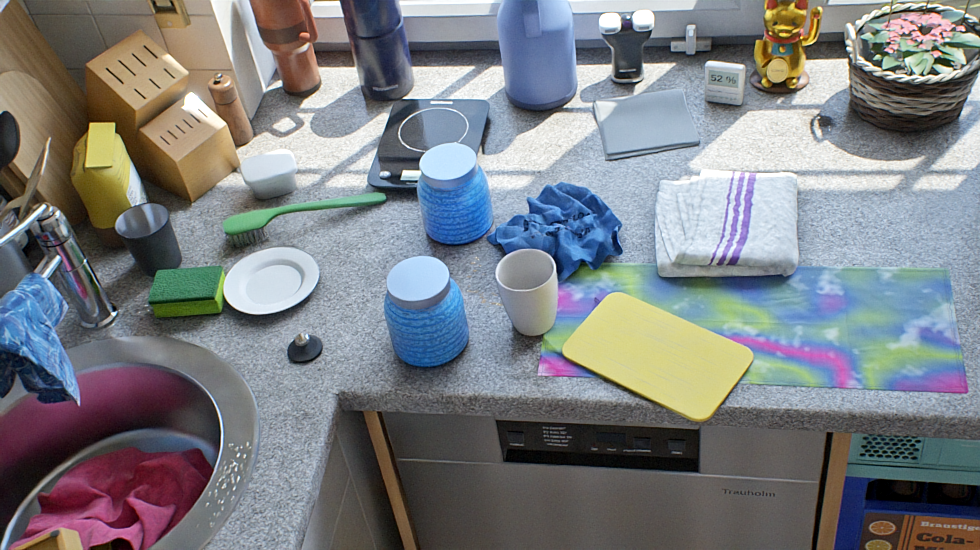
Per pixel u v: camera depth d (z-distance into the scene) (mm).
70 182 1815
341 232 1750
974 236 1601
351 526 1666
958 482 1656
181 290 1638
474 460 1625
